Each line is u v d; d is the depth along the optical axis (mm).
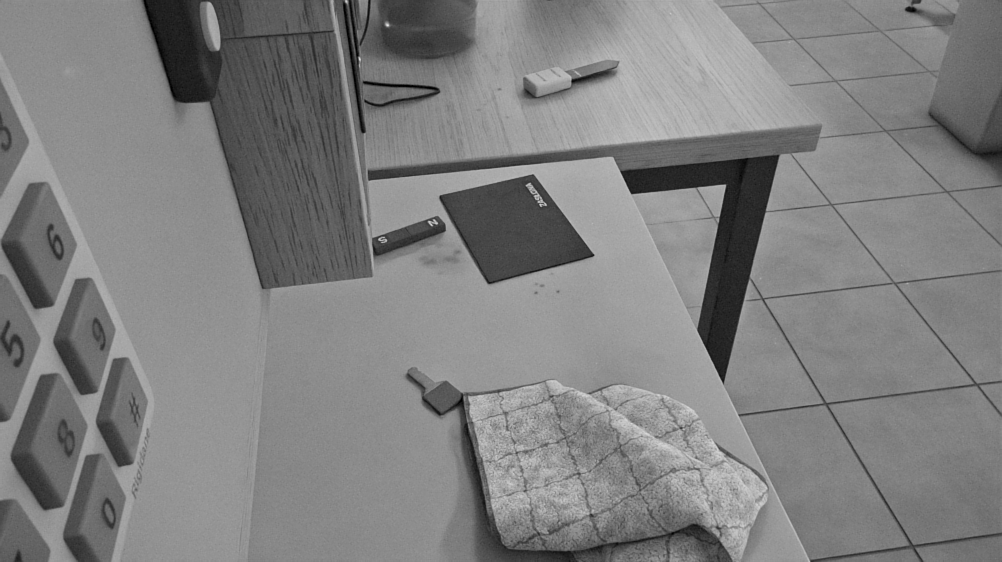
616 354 637
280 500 541
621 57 1022
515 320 667
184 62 308
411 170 849
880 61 2871
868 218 2192
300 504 539
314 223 433
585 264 720
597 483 511
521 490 522
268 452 571
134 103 269
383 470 558
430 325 664
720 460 514
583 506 499
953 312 1915
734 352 1826
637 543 480
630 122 903
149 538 238
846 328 1880
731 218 996
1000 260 2054
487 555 509
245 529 356
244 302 404
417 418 591
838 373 1776
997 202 2237
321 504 538
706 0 1150
